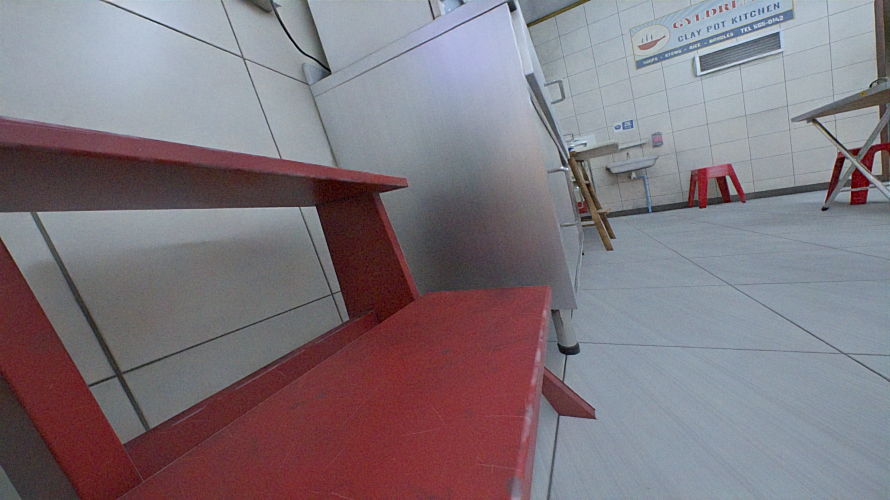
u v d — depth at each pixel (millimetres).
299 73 623
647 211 3548
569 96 3561
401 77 540
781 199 2668
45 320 146
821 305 607
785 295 681
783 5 2678
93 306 314
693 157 3233
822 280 731
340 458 150
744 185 3122
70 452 141
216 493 141
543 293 374
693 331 586
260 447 168
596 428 381
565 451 353
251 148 500
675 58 3077
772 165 2992
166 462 227
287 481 141
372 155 613
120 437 314
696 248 1294
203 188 248
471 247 575
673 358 506
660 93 3203
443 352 252
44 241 295
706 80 3024
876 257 830
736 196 3173
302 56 639
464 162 534
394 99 558
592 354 562
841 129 2736
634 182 3523
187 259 394
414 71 527
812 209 1834
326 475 141
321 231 596
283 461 154
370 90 574
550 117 728
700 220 2160
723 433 343
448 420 165
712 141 3132
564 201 809
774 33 2725
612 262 1289
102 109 349
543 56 3560
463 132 520
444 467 134
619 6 3149
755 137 2988
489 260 567
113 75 363
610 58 3300
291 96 594
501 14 447
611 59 3298
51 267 295
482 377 203
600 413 406
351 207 449
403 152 581
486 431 152
